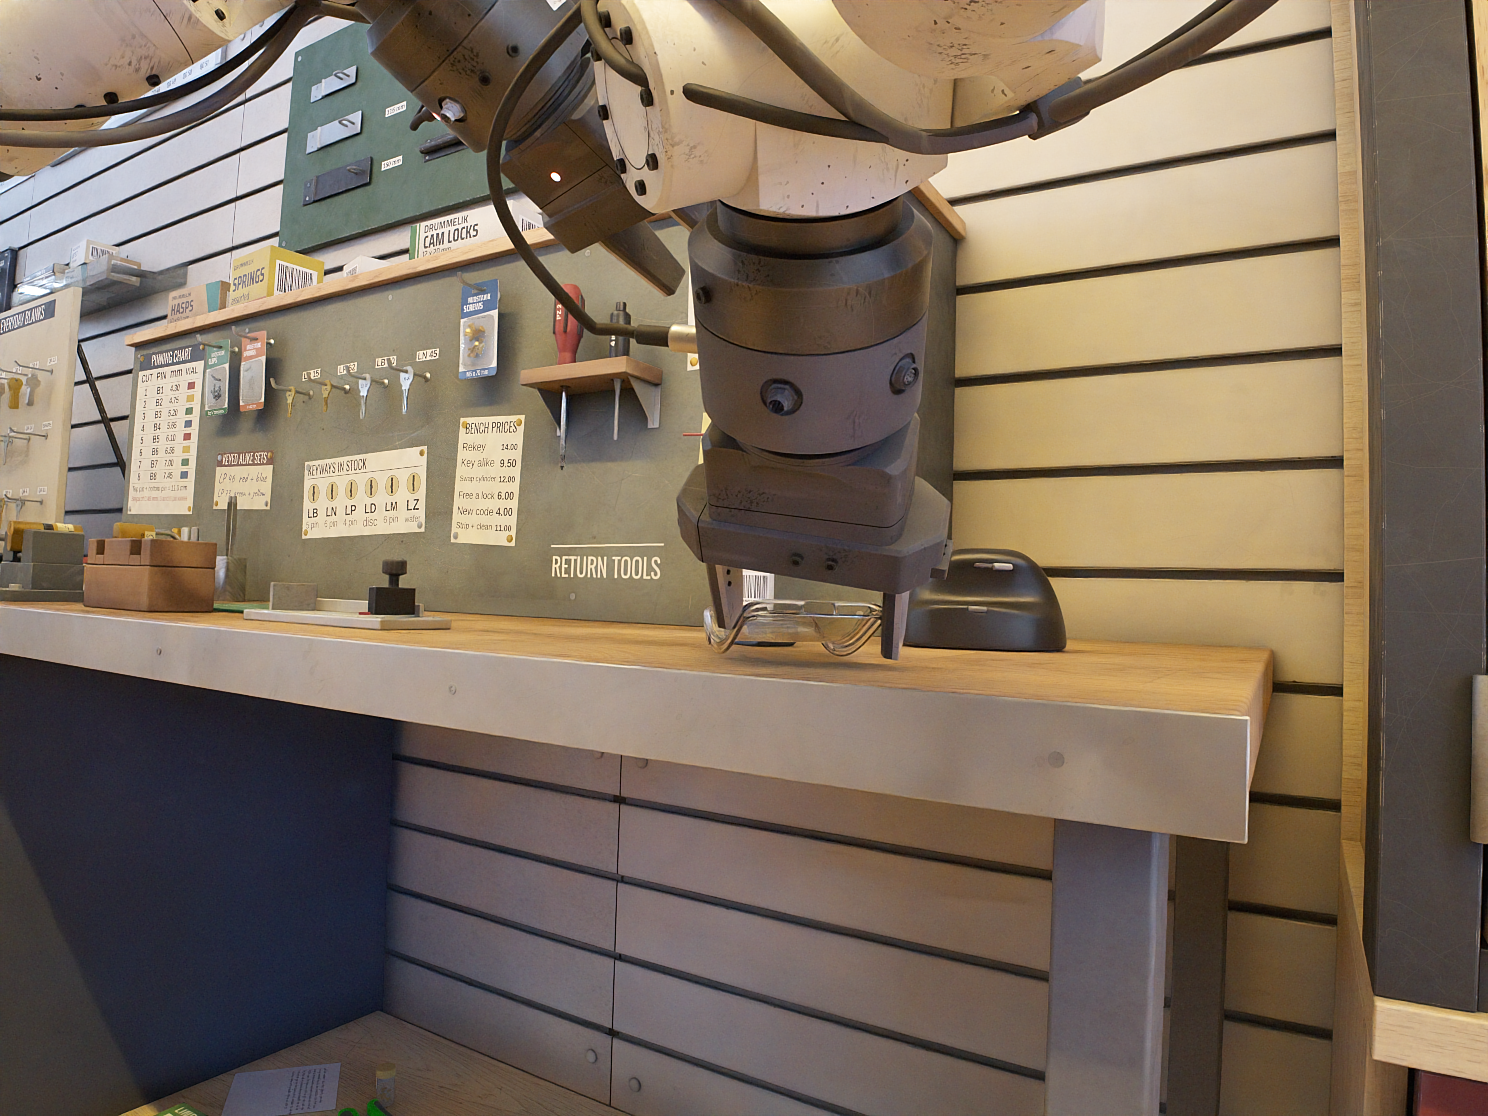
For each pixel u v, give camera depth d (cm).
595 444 98.5
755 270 30.3
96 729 102.8
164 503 144.8
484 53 41.4
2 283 229.9
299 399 127.2
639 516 94.9
